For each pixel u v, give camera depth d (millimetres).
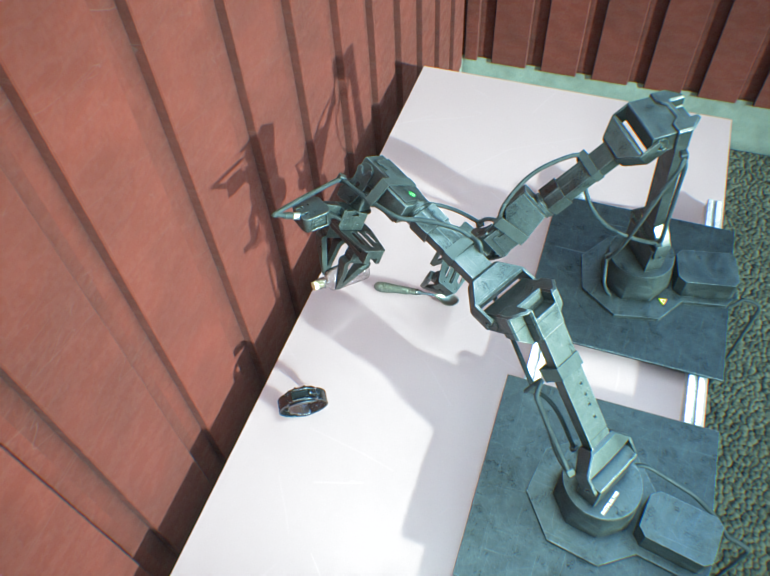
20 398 854
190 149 1053
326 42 1455
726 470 2048
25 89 724
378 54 1801
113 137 876
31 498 889
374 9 1691
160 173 1026
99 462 1017
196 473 1343
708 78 2611
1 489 831
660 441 1235
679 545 1078
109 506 1107
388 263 1544
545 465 1209
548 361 987
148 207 984
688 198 1618
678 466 1207
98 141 851
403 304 1477
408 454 1280
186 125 1027
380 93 1896
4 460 825
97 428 992
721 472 2045
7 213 740
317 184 1625
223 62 1121
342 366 1395
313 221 1060
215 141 1117
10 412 843
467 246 1034
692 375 1316
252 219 1316
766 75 2539
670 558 1099
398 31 1946
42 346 841
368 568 1165
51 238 840
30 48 718
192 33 986
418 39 2184
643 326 1377
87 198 856
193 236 1160
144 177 958
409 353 1406
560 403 1287
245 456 1292
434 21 2270
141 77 931
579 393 1009
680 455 1219
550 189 1170
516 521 1164
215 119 1101
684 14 2454
